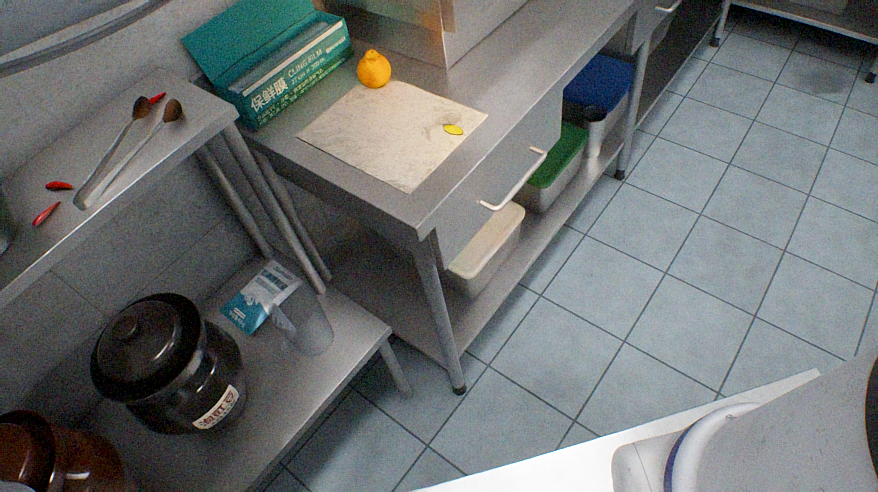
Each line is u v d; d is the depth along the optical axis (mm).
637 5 1216
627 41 1341
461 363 1619
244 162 950
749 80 2229
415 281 1588
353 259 1669
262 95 1040
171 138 840
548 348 1610
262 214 1383
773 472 293
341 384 1173
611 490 735
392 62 1153
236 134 906
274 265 1377
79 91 891
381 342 1237
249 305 1291
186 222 1202
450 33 1057
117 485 920
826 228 1727
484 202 1016
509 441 1457
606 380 1524
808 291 1599
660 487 474
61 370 1094
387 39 1158
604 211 1898
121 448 1133
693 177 1939
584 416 1470
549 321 1664
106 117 910
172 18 967
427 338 1468
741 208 1825
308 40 1111
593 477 749
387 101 1066
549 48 1110
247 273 1389
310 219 1543
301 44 1103
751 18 2509
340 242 1707
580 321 1650
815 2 2211
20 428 822
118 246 1086
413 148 970
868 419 210
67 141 884
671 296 1658
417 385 1594
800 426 273
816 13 2159
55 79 850
